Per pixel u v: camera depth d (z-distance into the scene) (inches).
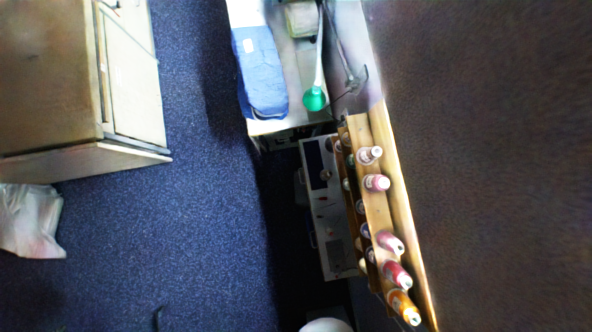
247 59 44.64
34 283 77.25
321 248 45.92
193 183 81.06
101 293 76.92
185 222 79.55
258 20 54.40
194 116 83.78
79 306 76.46
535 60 8.70
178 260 78.14
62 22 52.61
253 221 79.61
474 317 15.22
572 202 8.36
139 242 78.78
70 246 78.61
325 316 70.27
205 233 79.14
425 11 14.27
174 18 88.09
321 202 46.94
